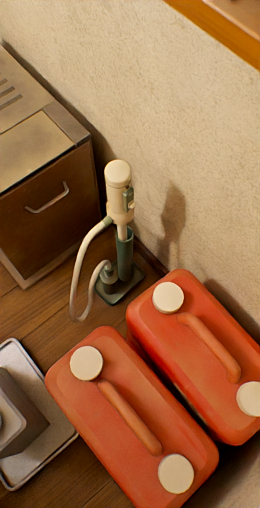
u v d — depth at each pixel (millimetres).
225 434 806
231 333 883
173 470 752
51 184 1000
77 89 973
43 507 1067
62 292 1313
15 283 1328
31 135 954
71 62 908
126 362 858
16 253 1136
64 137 951
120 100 833
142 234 1259
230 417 813
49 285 1324
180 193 874
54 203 1075
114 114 895
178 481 744
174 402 831
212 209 806
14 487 1061
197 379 843
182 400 970
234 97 563
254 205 684
